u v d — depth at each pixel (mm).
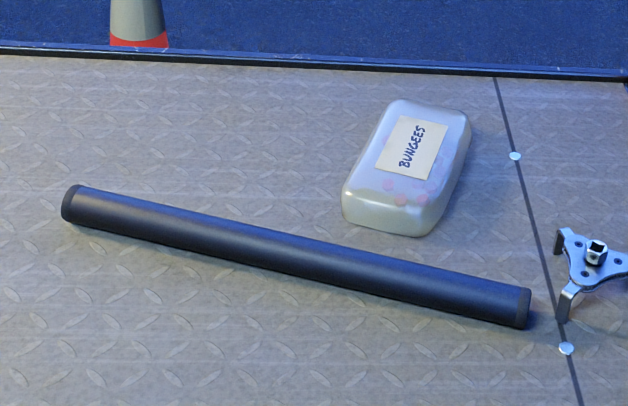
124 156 1103
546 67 1361
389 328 921
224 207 1046
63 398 813
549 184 1145
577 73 1358
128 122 1160
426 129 1146
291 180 1098
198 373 851
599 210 1113
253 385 846
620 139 1245
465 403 854
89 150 1105
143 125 1158
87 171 1073
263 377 855
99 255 962
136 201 982
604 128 1263
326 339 900
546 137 1230
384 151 1099
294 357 878
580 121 1271
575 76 1358
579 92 1335
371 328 918
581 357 916
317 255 947
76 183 1053
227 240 957
